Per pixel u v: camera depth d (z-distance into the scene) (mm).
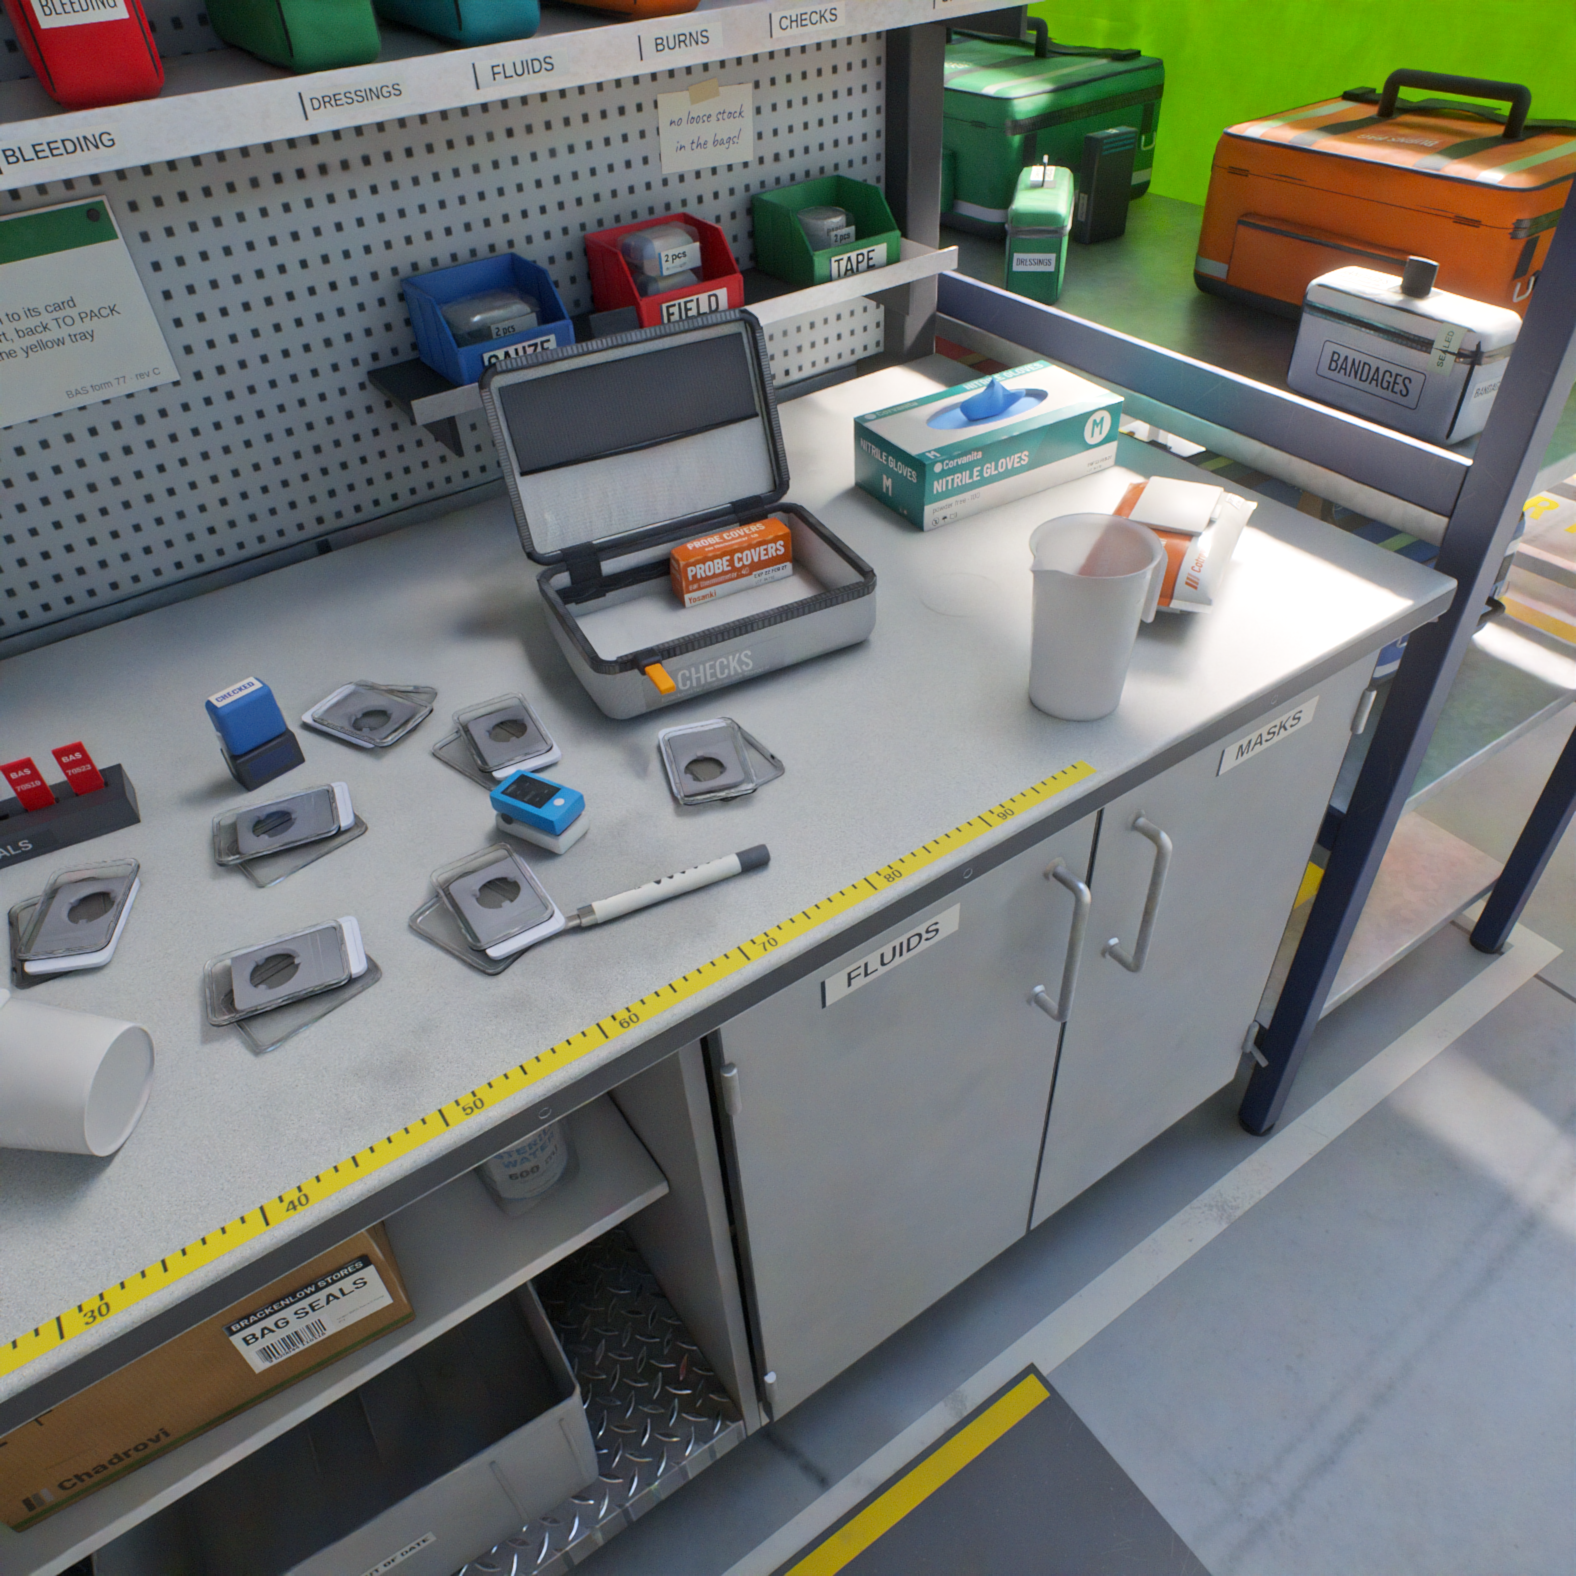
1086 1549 1258
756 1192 947
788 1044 856
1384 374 1136
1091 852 966
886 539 1115
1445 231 1196
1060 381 1197
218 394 1060
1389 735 1176
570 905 773
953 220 1695
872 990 884
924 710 913
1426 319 1085
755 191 1255
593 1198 1031
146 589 1173
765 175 1252
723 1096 850
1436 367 1088
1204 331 1388
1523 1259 1477
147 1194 628
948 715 907
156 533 1093
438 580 1099
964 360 1967
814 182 1276
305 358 1086
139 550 1092
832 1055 901
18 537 1029
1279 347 1341
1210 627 979
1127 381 1271
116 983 742
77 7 708
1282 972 1661
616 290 1153
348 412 1134
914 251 1312
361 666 997
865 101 1273
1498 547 1026
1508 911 1779
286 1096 671
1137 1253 1506
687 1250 1109
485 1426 1241
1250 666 935
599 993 716
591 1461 1162
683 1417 1241
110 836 848
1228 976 1311
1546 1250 1484
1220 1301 1456
